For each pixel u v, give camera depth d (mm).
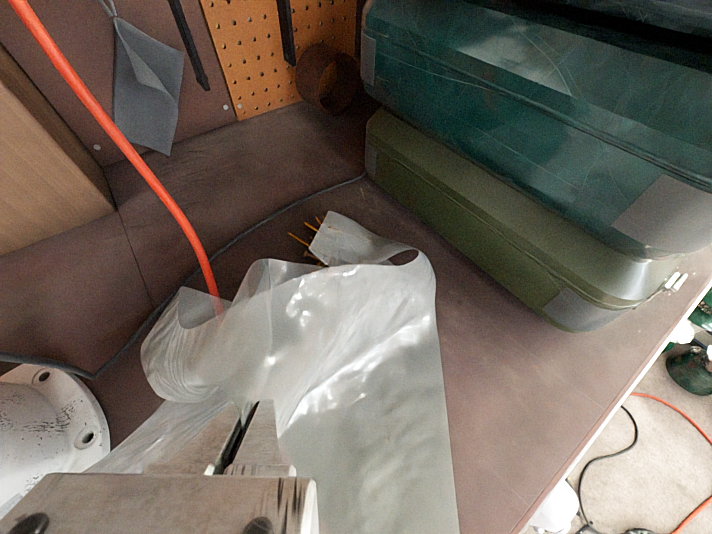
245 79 503
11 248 363
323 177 446
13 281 337
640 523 904
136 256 358
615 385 267
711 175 143
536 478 227
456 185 292
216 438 106
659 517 912
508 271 288
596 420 250
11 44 336
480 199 278
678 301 317
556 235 241
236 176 448
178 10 263
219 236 376
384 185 390
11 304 320
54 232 379
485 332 297
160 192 268
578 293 239
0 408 209
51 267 349
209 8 416
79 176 356
